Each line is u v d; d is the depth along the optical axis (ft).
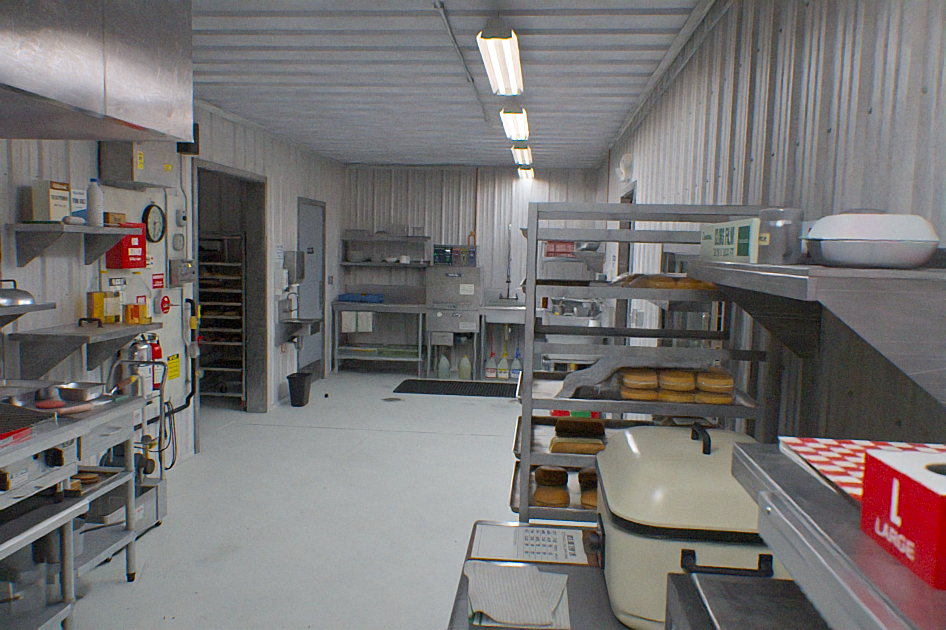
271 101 18.797
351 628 10.712
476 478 17.778
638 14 11.114
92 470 11.838
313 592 11.787
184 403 18.688
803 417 6.337
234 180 25.983
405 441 20.990
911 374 3.641
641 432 5.719
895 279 3.611
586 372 7.669
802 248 5.056
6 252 12.363
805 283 3.457
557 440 7.096
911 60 4.640
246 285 26.268
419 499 16.210
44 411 9.825
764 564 4.469
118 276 15.408
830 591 2.051
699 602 3.121
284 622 10.841
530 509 6.786
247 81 16.706
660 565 4.584
